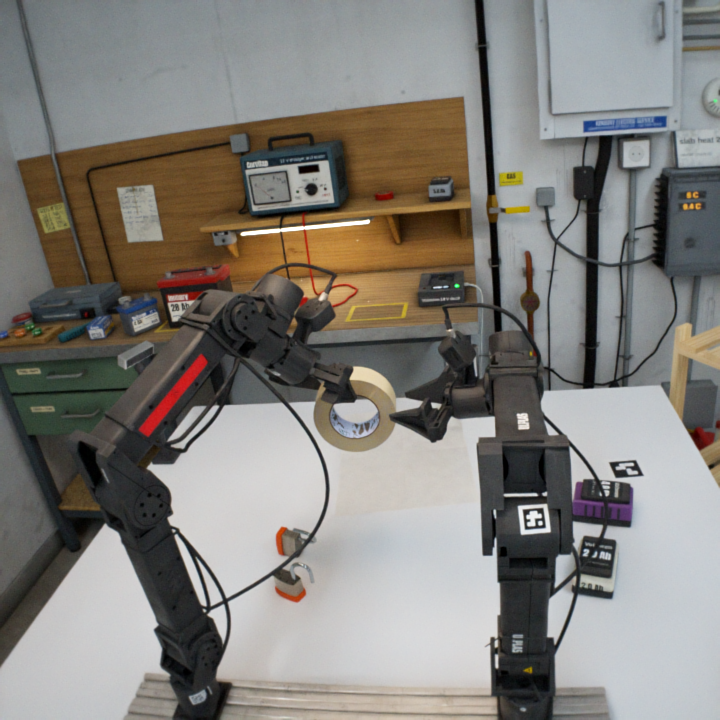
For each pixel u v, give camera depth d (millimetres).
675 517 1140
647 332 2246
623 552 1078
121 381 1984
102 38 2021
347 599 1060
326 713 827
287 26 1947
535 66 1913
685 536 1090
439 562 1117
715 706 780
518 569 600
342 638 983
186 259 2318
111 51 2038
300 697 854
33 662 981
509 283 2232
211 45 1998
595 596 992
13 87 2125
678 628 911
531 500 592
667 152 1972
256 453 1529
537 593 631
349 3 1897
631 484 1248
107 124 2150
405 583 1079
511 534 575
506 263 2202
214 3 1938
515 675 748
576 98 1832
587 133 1888
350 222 1983
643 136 1946
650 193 2035
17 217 2257
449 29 1897
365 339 1772
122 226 2291
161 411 707
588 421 1485
